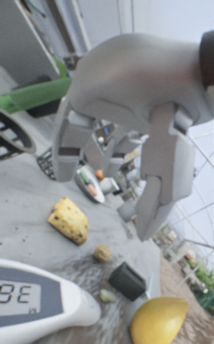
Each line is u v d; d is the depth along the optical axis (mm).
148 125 65
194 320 1861
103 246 145
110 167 104
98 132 1917
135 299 139
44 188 79
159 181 54
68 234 92
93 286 87
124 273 138
